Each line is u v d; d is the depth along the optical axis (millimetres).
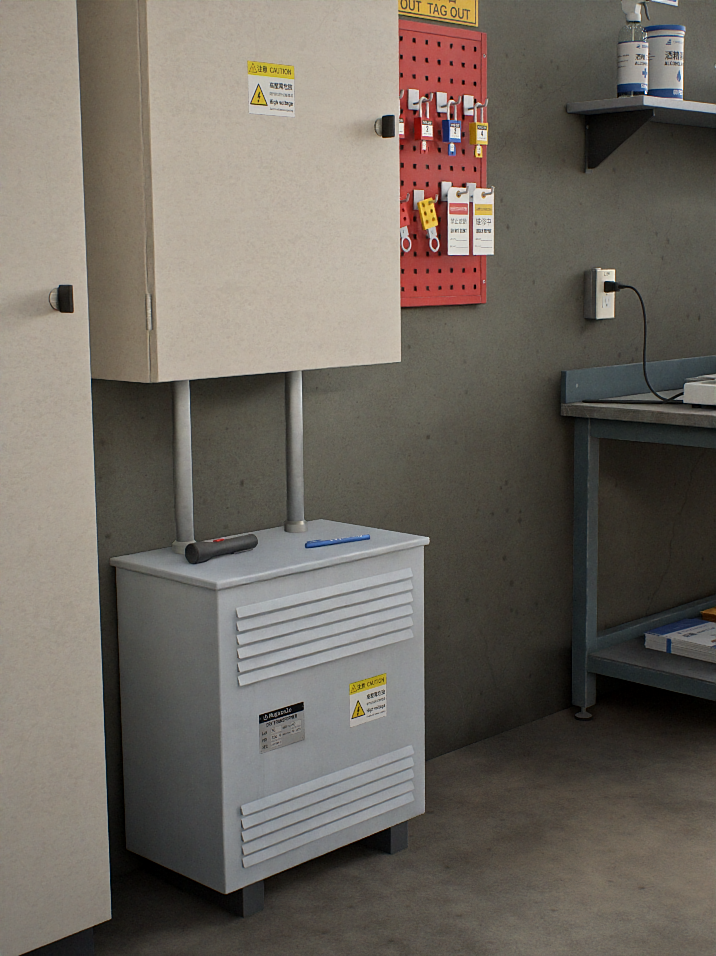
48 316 2148
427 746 3359
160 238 2404
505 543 3493
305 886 2695
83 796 2277
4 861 2185
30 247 2115
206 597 2464
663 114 3568
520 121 3382
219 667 2463
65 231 2155
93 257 2515
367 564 2697
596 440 3548
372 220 2753
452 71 3169
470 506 3386
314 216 2645
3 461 2117
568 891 2660
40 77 2100
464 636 3416
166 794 2611
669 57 3505
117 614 2690
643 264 3794
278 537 2816
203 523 2816
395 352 2832
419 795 2866
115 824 2733
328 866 2782
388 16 2731
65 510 2202
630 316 3775
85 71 2471
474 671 3456
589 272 3602
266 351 2594
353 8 2665
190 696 2527
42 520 2175
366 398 3105
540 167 3451
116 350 2499
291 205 2603
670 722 3618
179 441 2641
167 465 2740
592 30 3544
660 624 3842
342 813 2706
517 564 3535
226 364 2531
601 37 3572
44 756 2218
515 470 3494
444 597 3351
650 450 3901
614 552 3826
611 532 3807
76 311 2182
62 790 2248
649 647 3652
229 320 2526
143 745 2644
